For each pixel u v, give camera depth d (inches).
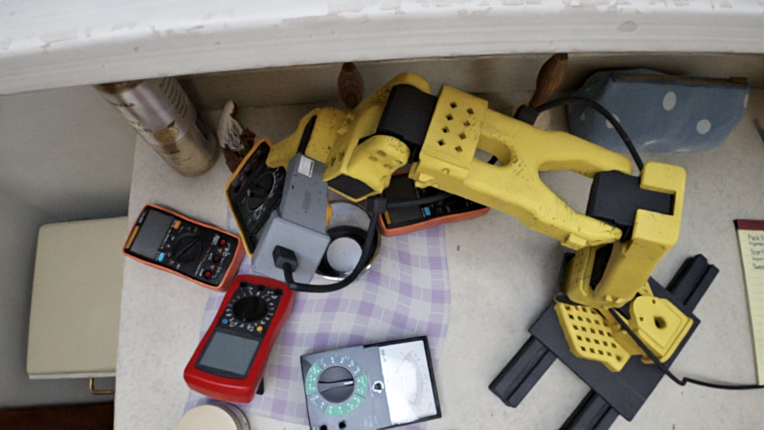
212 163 22.28
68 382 37.46
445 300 20.57
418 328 20.24
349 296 20.69
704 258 19.77
